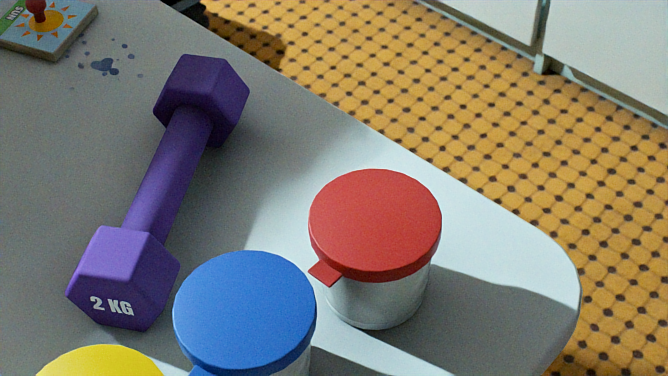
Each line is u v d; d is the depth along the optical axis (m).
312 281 0.560
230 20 1.499
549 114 1.345
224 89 0.607
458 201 0.597
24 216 0.598
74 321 0.545
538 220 1.220
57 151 0.634
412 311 0.536
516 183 1.262
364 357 0.525
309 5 1.519
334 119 0.648
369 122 1.343
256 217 0.593
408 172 0.614
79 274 0.507
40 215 0.598
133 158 0.628
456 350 0.527
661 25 1.181
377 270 0.484
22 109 0.661
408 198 0.515
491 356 0.524
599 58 1.280
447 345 0.529
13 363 0.528
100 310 0.529
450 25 1.478
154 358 0.528
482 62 1.420
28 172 0.622
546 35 1.322
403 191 0.518
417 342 0.531
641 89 1.262
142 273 0.511
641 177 1.264
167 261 0.529
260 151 0.630
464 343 0.530
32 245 0.582
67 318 0.547
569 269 0.561
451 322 0.539
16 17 0.715
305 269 0.566
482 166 1.284
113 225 0.591
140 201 0.554
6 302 0.555
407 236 0.497
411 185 0.521
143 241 0.518
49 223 0.594
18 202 0.606
